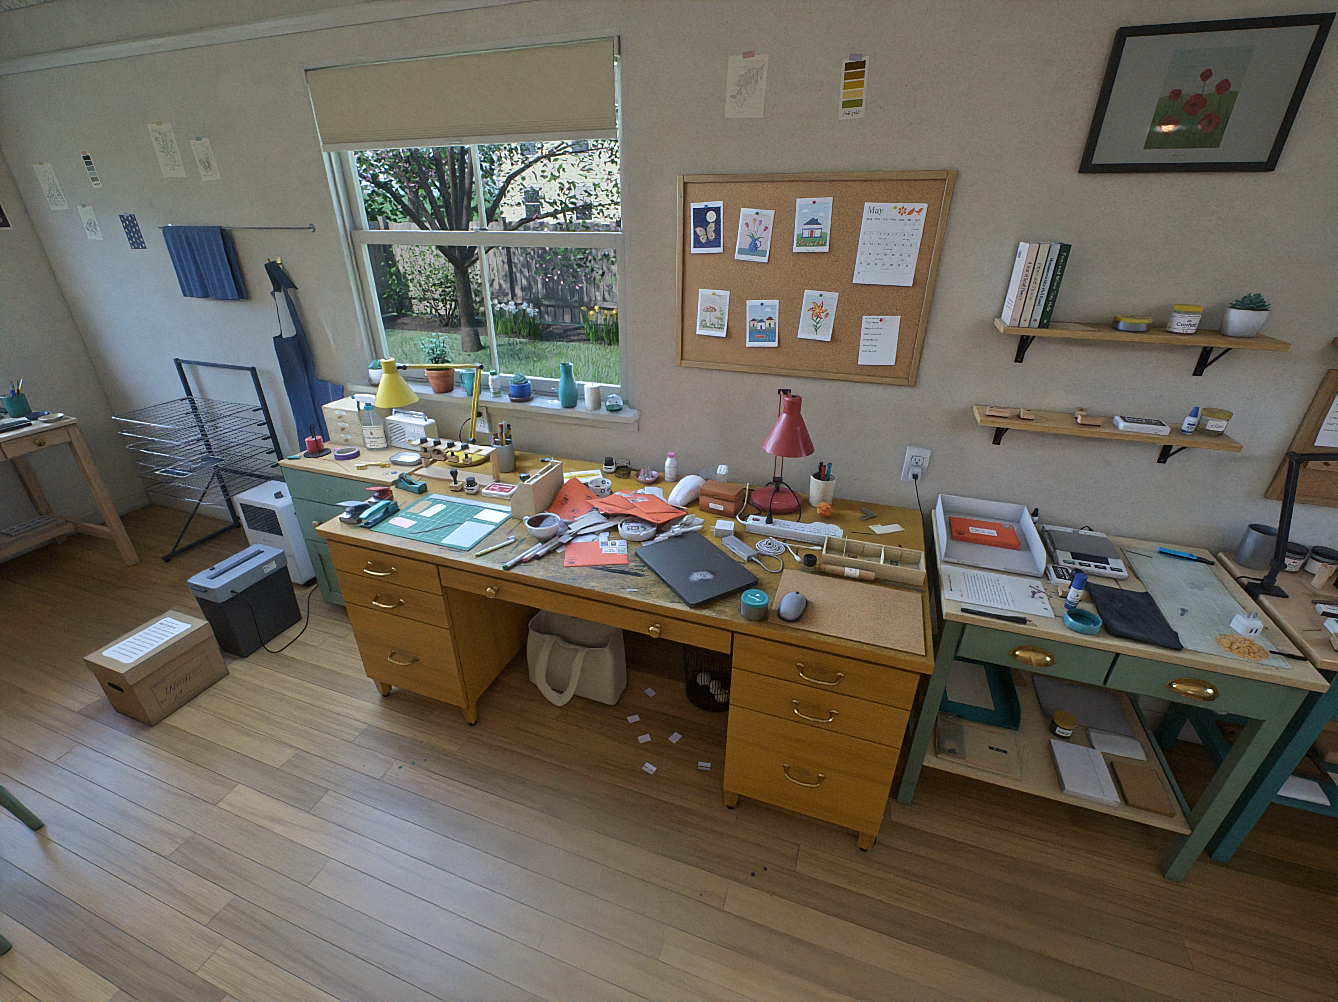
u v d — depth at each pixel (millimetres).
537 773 1903
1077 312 1616
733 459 2166
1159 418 1653
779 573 1617
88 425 3306
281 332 2594
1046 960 1420
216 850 1667
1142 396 1645
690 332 2006
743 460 2153
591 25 1727
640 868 1626
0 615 2640
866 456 1990
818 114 1629
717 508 1919
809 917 1512
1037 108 1465
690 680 2275
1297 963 1408
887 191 1640
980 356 1744
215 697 2197
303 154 2245
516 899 1552
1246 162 1359
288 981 1381
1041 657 1413
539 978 1390
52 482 3193
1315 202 1363
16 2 2385
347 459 2354
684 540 1749
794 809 1650
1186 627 1399
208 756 1957
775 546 1748
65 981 1375
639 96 1764
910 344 1785
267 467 3127
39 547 3174
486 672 2083
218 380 2968
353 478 2229
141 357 3105
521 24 1790
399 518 1900
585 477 2161
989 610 1459
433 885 1583
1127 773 1650
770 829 1730
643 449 2280
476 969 1406
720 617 1442
